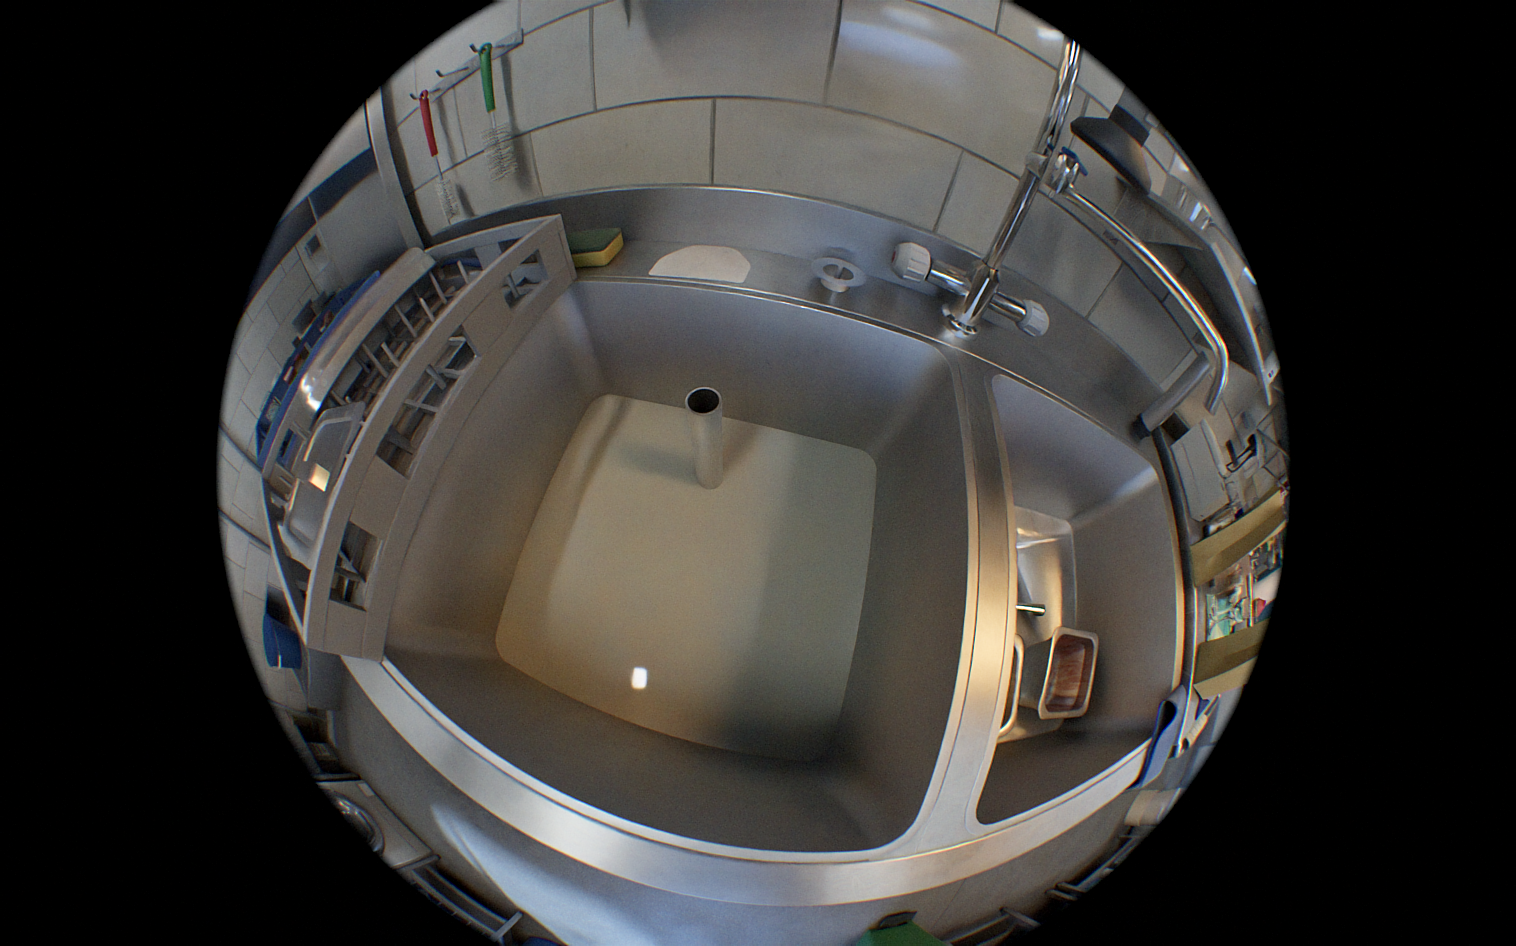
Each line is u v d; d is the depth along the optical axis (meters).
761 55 0.163
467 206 0.340
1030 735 0.349
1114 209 0.147
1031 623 0.458
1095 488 0.435
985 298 0.301
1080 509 0.508
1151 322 0.231
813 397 0.473
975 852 0.100
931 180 0.267
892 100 0.187
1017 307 0.298
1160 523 0.281
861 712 0.312
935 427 0.345
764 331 0.390
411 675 0.150
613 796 0.154
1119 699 0.236
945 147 0.219
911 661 0.259
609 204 0.355
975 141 0.193
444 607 0.267
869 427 0.499
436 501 0.255
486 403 0.312
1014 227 0.217
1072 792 0.107
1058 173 0.115
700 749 0.319
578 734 0.244
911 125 0.209
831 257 0.389
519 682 0.307
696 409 0.387
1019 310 0.298
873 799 0.191
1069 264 0.265
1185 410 0.283
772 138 0.272
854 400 0.457
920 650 0.252
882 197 0.312
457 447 0.278
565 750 0.197
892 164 0.266
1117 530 0.399
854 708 0.334
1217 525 0.206
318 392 0.146
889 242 0.344
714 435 0.385
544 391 0.422
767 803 0.202
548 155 0.286
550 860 0.450
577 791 0.141
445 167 0.241
